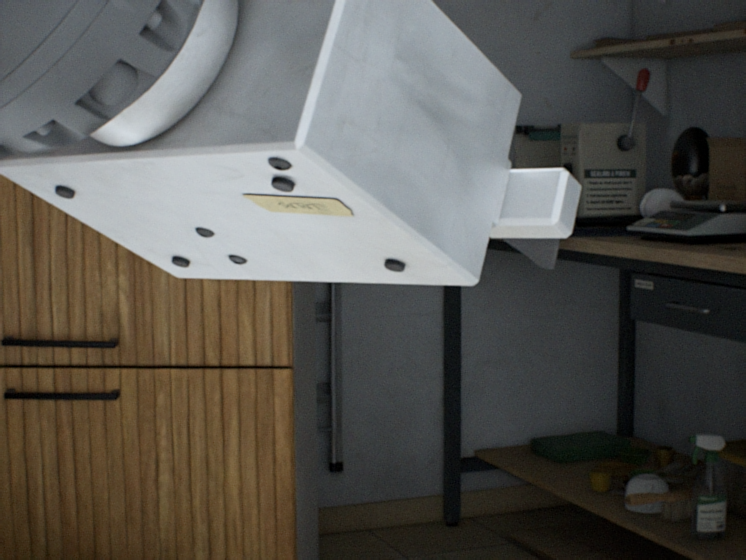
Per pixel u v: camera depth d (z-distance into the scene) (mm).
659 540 2980
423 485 3898
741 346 3573
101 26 277
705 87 3672
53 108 288
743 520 3090
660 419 3969
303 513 2469
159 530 2303
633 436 4052
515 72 3882
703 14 3658
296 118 308
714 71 3627
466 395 3922
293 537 2295
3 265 2262
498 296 3930
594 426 4097
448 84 354
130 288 2259
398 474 3865
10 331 2273
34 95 282
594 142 3474
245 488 2288
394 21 334
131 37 285
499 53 3857
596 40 3760
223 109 325
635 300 2846
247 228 371
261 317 2255
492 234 391
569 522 3883
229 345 2262
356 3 321
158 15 287
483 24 3830
